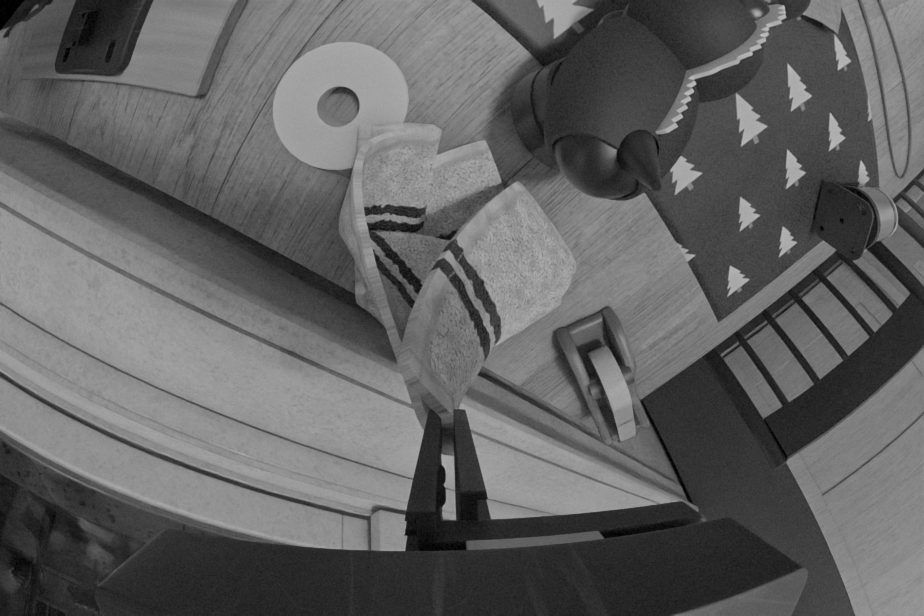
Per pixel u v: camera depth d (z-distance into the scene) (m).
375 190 0.186
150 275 0.156
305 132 0.149
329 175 0.191
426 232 0.226
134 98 0.097
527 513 0.505
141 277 0.154
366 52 0.124
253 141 0.158
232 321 0.200
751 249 0.286
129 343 0.183
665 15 0.086
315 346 0.233
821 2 0.079
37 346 0.129
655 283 0.306
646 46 0.097
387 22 0.125
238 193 0.180
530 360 0.356
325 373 0.253
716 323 0.360
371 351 0.287
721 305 0.339
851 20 0.081
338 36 0.124
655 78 0.101
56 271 0.116
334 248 0.231
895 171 0.197
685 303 0.330
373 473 0.355
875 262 1.050
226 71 0.116
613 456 0.569
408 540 0.106
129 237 0.137
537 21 0.136
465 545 0.055
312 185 0.192
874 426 0.988
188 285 0.171
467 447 0.087
